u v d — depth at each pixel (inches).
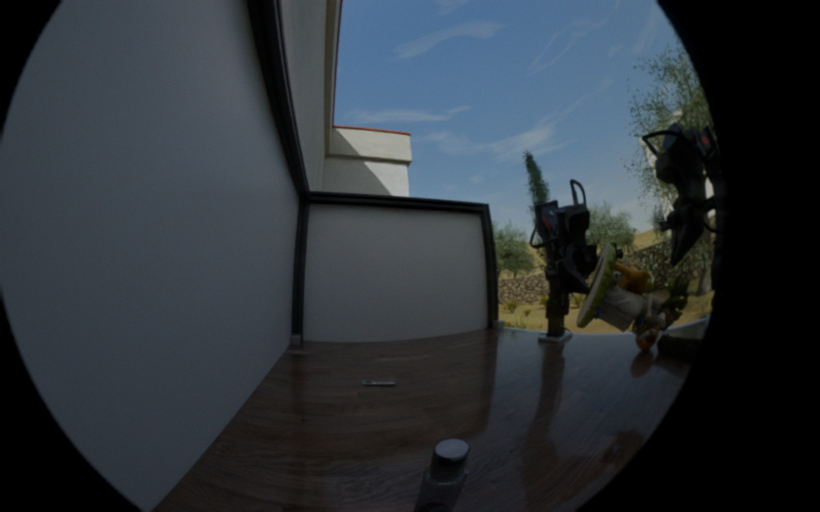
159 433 2.59
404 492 3.66
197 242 7.84
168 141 5.43
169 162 5.68
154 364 3.99
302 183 29.89
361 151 142.99
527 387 9.97
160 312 5.01
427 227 38.10
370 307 32.91
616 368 5.46
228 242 10.96
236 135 10.88
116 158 3.26
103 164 2.82
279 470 4.68
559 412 5.46
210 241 8.98
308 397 12.66
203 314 7.84
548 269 20.76
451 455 3.15
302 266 32.17
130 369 2.86
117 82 2.54
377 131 149.97
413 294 34.24
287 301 27.15
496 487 2.53
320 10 42.27
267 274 18.57
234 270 11.68
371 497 3.51
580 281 8.36
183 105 5.80
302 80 38.39
